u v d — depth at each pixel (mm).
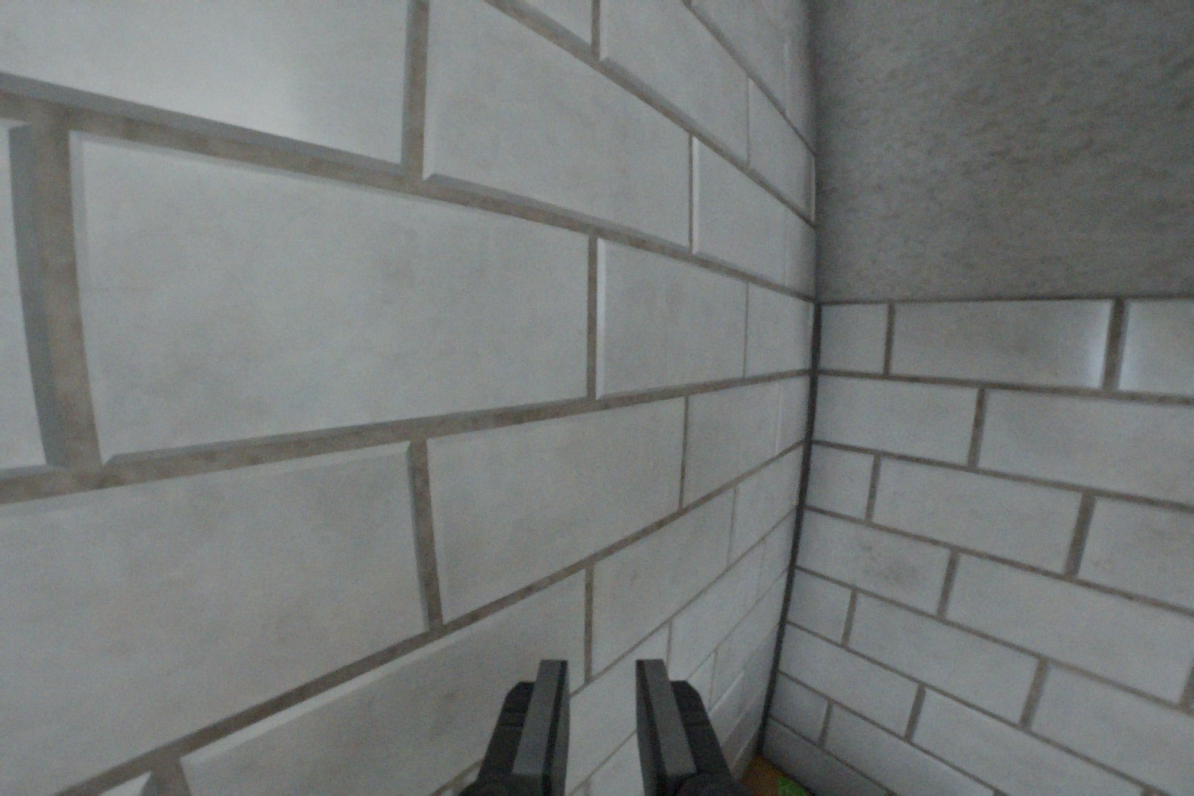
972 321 280
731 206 233
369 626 107
